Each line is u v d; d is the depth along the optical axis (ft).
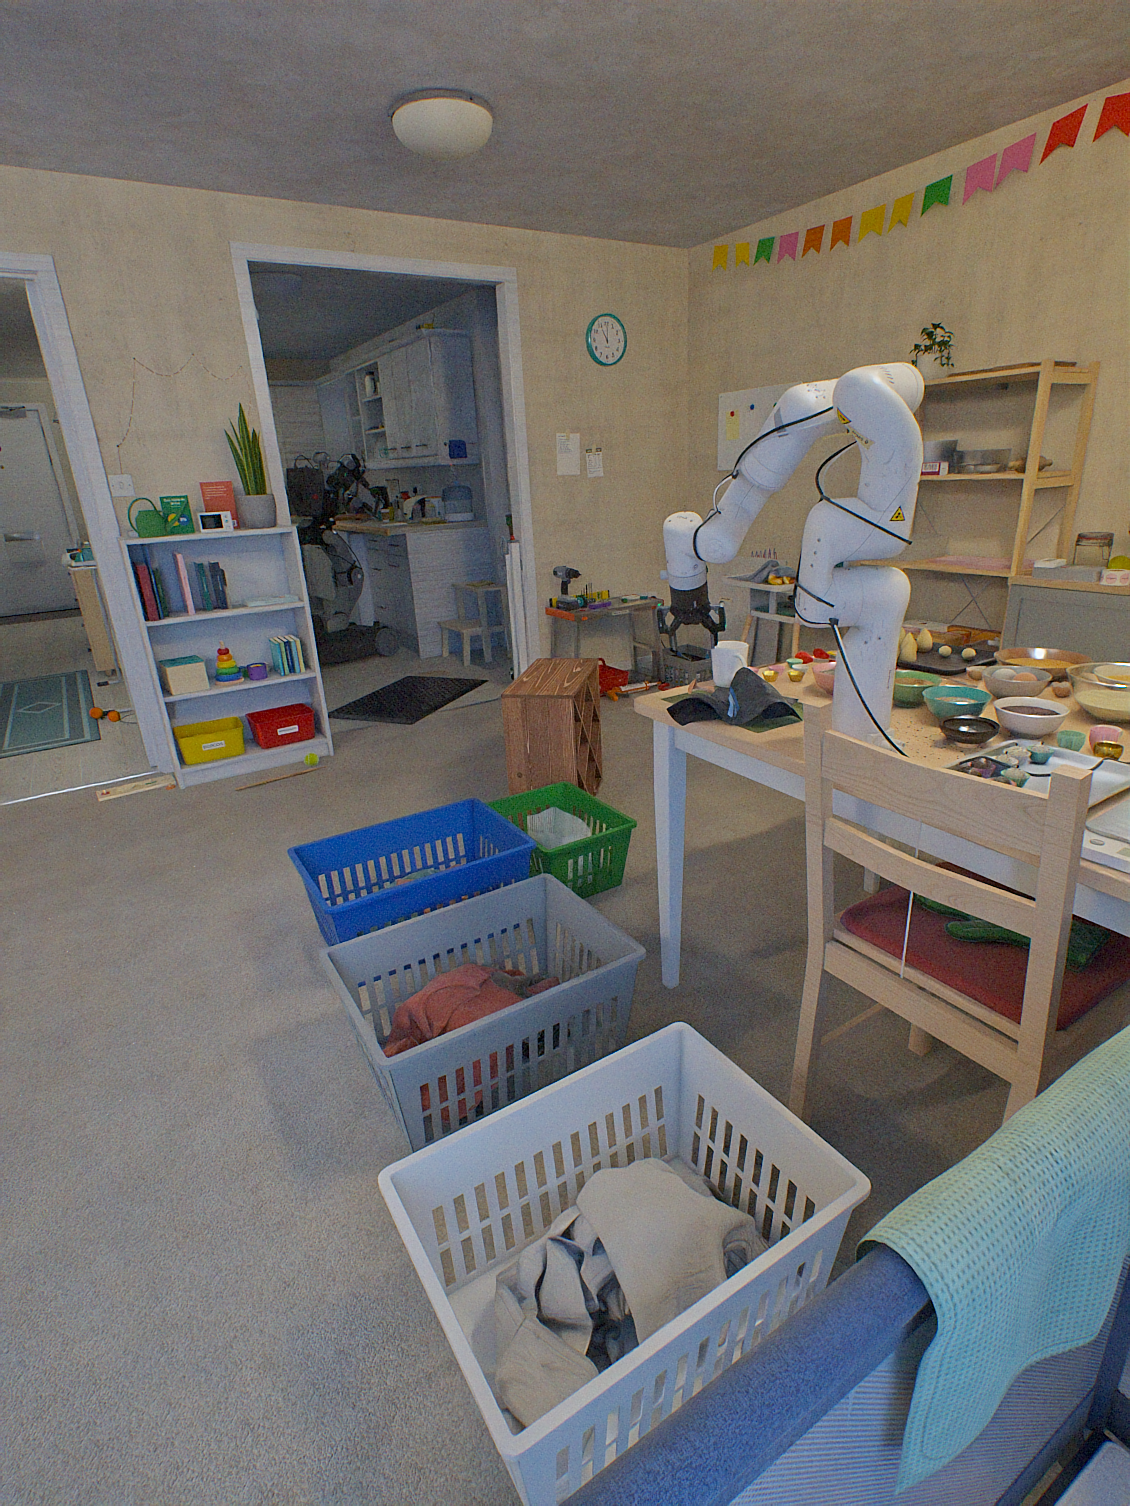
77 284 9.613
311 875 7.223
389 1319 3.965
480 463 17.674
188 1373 3.768
